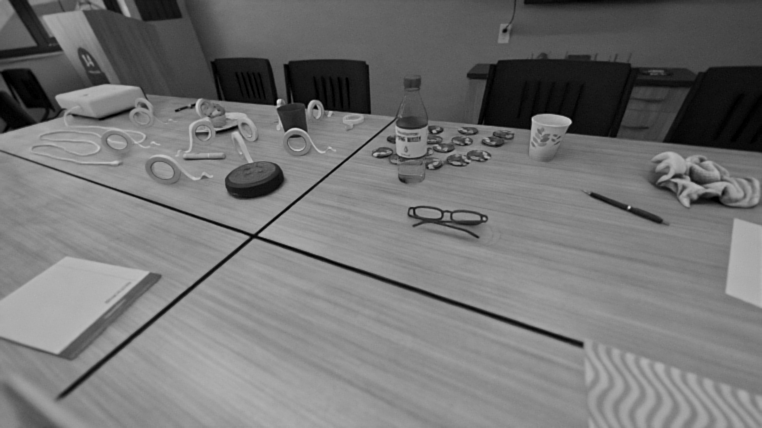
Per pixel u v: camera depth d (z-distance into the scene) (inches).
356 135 35.61
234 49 122.10
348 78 52.52
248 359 13.60
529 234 19.35
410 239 19.69
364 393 12.12
